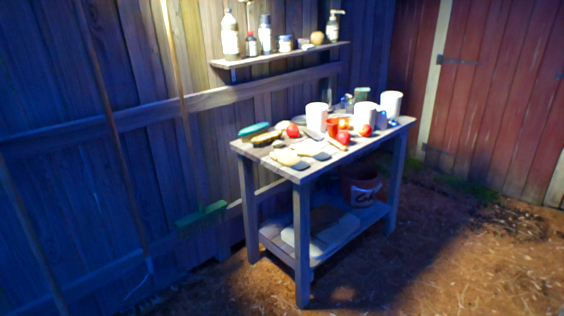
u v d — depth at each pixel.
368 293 1.862
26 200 1.298
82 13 1.151
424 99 2.951
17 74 1.166
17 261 1.343
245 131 1.723
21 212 1.175
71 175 1.378
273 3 1.801
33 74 1.195
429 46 2.777
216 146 1.829
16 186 1.263
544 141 2.366
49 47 1.202
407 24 2.861
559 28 2.125
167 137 1.616
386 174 3.005
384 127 1.829
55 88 1.251
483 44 2.463
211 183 1.883
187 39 1.535
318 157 1.520
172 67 1.528
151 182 1.631
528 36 2.252
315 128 1.828
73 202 1.416
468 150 2.781
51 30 1.192
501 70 2.427
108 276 1.586
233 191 2.018
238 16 1.680
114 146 1.352
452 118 2.798
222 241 2.082
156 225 1.724
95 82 1.242
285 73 1.972
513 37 2.315
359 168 2.301
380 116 1.812
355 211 2.173
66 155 1.343
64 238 1.436
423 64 2.861
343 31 2.518
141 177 1.588
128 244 1.649
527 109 2.383
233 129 1.875
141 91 1.466
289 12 1.894
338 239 1.881
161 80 1.512
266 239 1.987
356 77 2.810
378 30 2.819
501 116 2.519
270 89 1.920
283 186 2.265
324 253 1.805
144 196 1.628
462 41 2.562
